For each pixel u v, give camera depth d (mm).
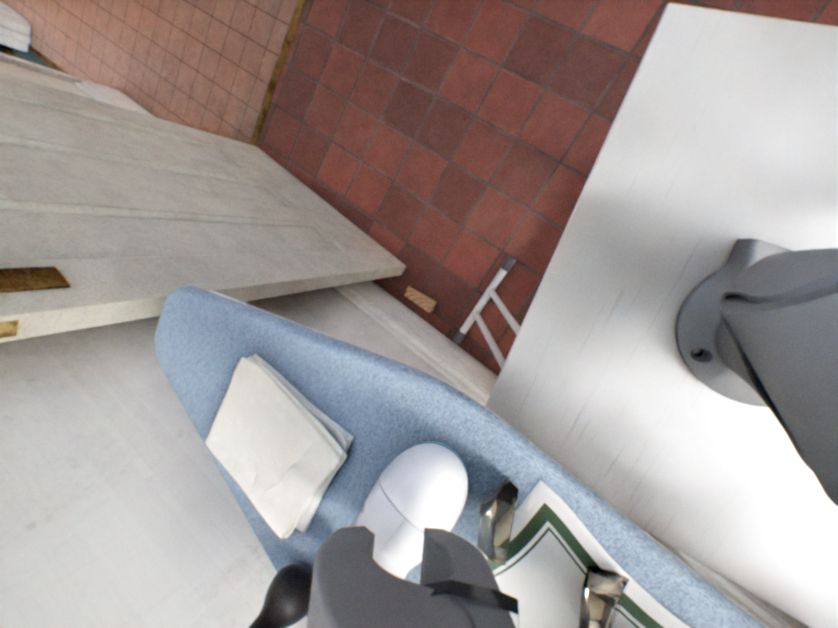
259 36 1405
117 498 441
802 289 158
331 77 1305
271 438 366
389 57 1208
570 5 986
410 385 308
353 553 165
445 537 197
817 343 151
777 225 252
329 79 1309
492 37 1074
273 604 346
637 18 932
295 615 349
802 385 160
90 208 628
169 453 513
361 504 347
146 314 547
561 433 330
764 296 169
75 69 1894
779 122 245
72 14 1844
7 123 690
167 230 712
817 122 238
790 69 240
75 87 1568
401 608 131
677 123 267
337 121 1319
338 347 337
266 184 1187
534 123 1060
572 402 323
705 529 295
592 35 975
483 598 137
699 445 289
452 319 1243
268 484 377
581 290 308
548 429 335
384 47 1211
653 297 288
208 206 852
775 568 279
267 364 370
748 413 273
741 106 252
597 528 262
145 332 668
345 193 1346
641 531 263
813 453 171
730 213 262
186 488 487
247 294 700
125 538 414
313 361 347
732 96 253
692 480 294
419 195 1231
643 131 276
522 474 279
